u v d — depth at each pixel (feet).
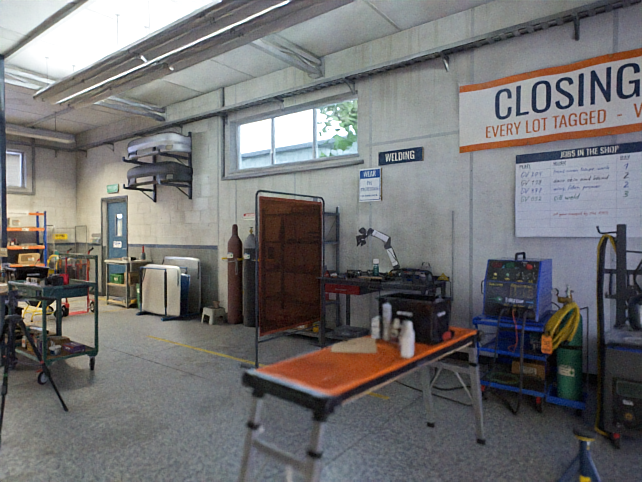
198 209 23.829
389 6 14.471
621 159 12.014
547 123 13.080
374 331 7.879
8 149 29.705
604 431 9.597
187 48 14.149
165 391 12.005
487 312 11.075
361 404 11.053
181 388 12.232
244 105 20.695
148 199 26.870
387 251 15.410
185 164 24.503
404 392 11.892
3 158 18.472
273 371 5.990
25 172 30.377
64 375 13.424
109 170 29.792
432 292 13.745
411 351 6.648
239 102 20.722
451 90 15.058
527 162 13.463
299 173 19.337
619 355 8.549
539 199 13.268
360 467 8.079
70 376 13.325
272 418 10.222
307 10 11.682
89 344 17.192
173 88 22.522
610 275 12.240
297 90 18.585
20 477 7.820
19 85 19.752
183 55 14.699
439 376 13.233
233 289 20.915
